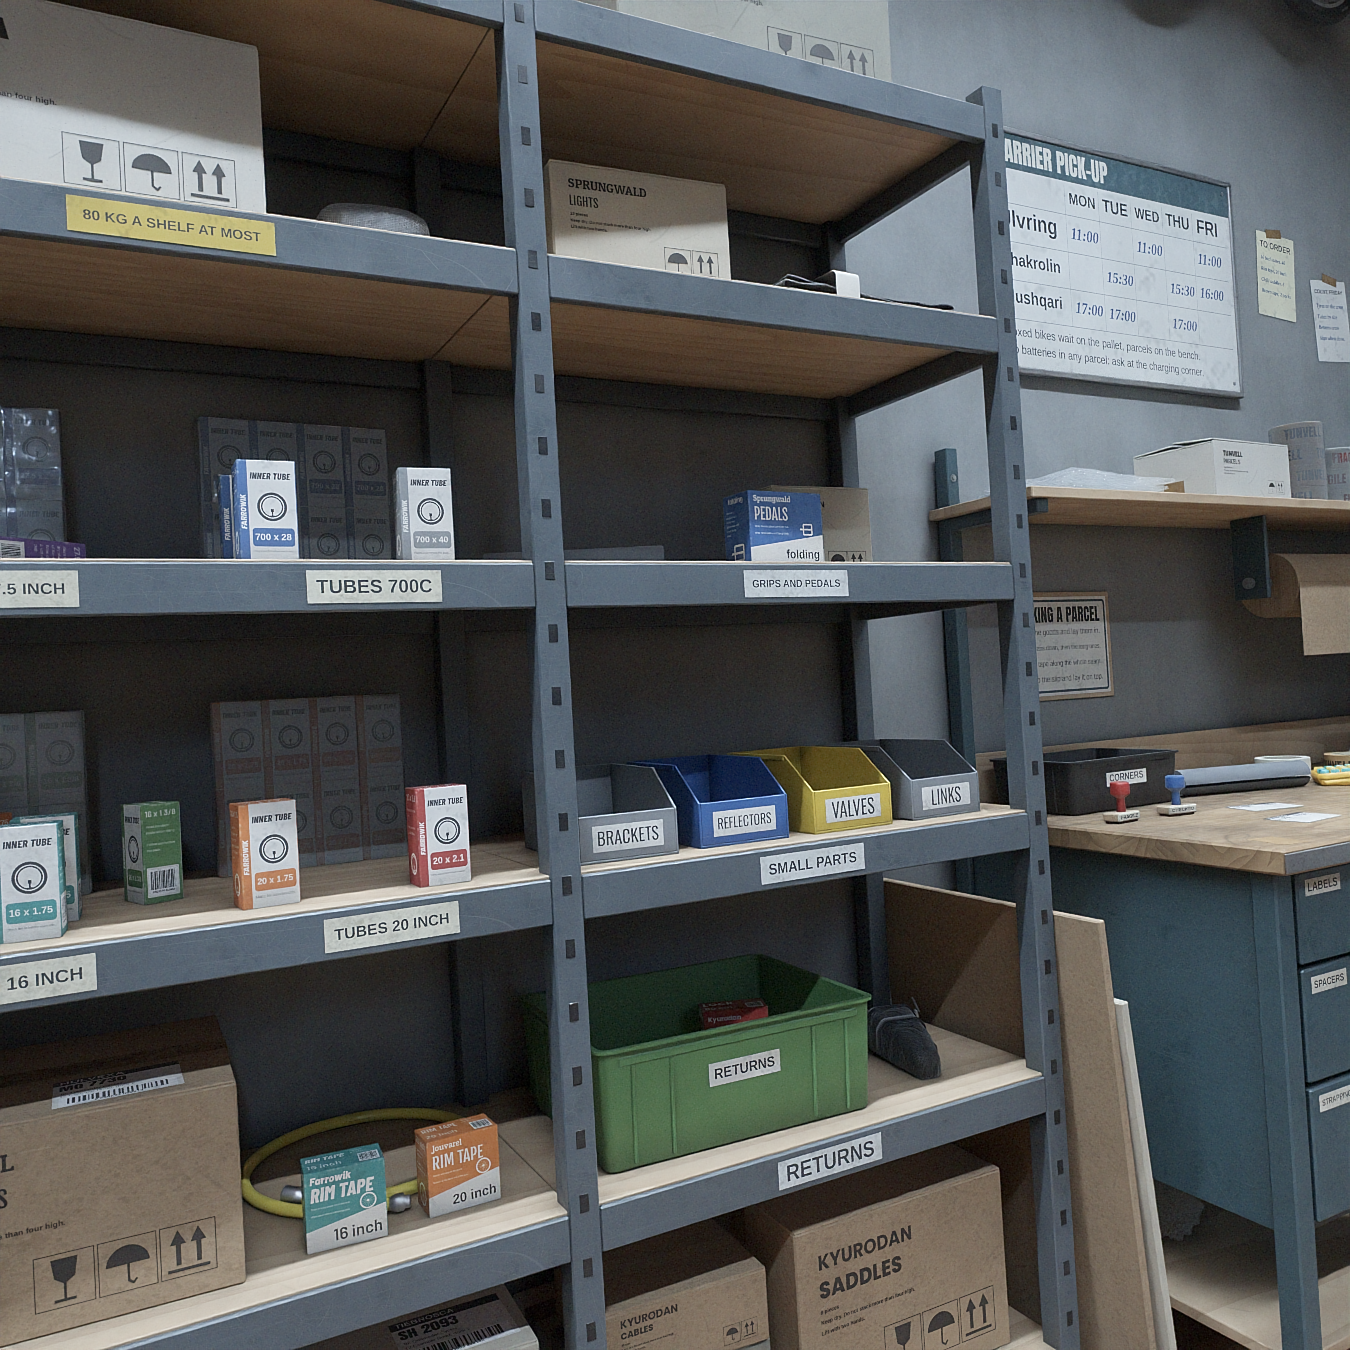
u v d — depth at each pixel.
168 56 1.229
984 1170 1.713
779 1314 1.591
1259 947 1.629
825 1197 1.652
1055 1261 1.685
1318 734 2.758
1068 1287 1.692
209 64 1.250
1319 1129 1.620
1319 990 1.633
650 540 1.932
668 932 1.916
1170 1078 1.785
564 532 1.858
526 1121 1.617
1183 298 2.601
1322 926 1.644
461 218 1.797
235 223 1.195
